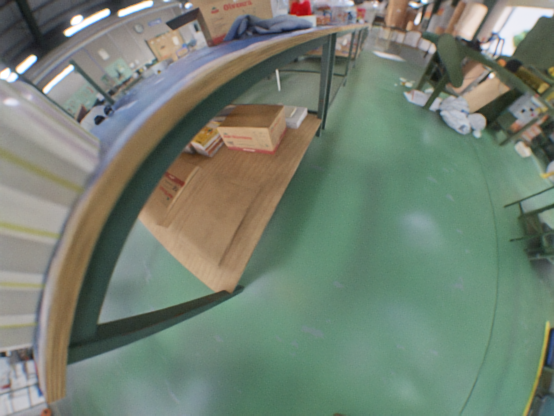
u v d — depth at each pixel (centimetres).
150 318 19.4
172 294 74.3
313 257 73.1
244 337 61.1
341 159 93.6
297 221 81.6
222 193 72.5
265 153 80.9
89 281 8.5
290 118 84.7
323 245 74.6
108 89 201.9
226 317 66.3
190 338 62.4
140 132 8.7
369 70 163.6
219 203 70.4
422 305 51.7
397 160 87.5
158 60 273.1
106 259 10.6
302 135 83.3
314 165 94.4
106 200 7.9
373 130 101.8
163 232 72.0
